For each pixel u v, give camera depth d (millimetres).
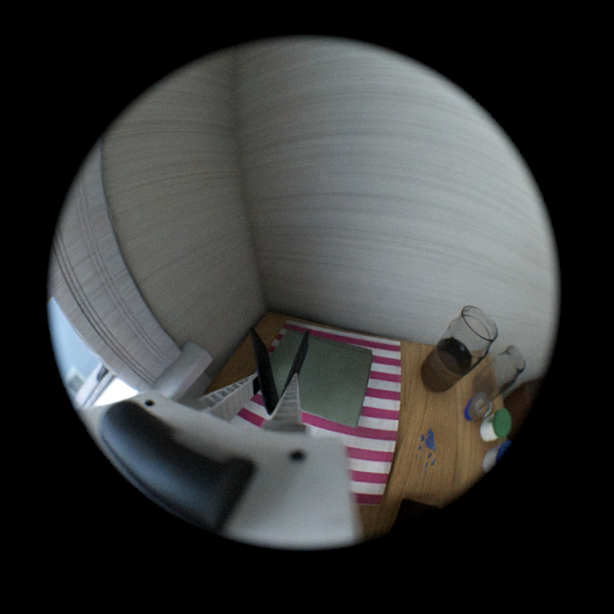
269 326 421
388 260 285
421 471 101
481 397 138
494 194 110
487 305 215
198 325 277
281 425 67
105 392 115
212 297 305
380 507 70
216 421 56
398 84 77
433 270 252
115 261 105
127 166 81
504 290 174
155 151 108
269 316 453
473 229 170
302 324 414
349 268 331
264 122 200
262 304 489
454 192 158
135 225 131
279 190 287
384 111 128
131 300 134
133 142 67
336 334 378
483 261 184
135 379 130
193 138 153
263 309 499
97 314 86
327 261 343
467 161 111
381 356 311
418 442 148
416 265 264
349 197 249
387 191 216
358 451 163
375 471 127
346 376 281
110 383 137
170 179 156
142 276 160
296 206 296
